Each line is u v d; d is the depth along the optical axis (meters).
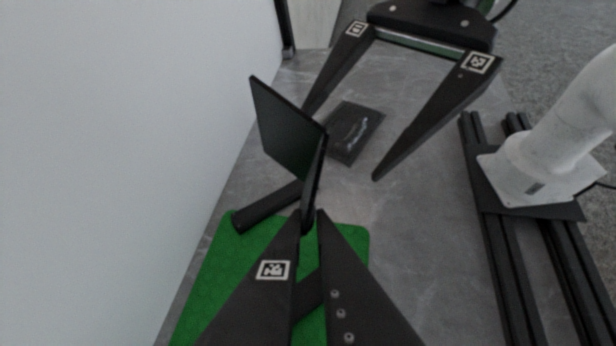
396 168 0.591
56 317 0.284
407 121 0.680
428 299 0.422
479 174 0.502
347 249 0.119
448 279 0.436
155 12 0.383
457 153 0.595
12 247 0.242
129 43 0.346
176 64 0.435
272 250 0.117
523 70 1.969
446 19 0.205
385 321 0.076
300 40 1.554
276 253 0.115
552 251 0.429
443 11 0.209
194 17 0.469
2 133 0.229
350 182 0.584
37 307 0.265
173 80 0.432
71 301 0.298
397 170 0.588
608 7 2.380
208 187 0.558
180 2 0.431
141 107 0.374
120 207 0.353
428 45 0.220
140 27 0.360
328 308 0.083
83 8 0.286
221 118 0.587
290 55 0.945
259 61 0.763
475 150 0.539
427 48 0.223
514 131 0.569
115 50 0.327
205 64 0.513
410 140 0.187
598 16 2.305
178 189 0.466
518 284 0.389
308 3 1.664
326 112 0.744
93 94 0.305
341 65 0.239
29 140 0.249
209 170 0.557
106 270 0.340
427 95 0.733
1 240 0.234
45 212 0.267
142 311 0.405
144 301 0.407
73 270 0.298
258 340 0.069
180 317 0.450
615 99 0.265
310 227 0.156
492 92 0.706
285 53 0.942
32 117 0.249
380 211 0.531
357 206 0.545
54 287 0.280
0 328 0.237
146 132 0.386
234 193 0.608
